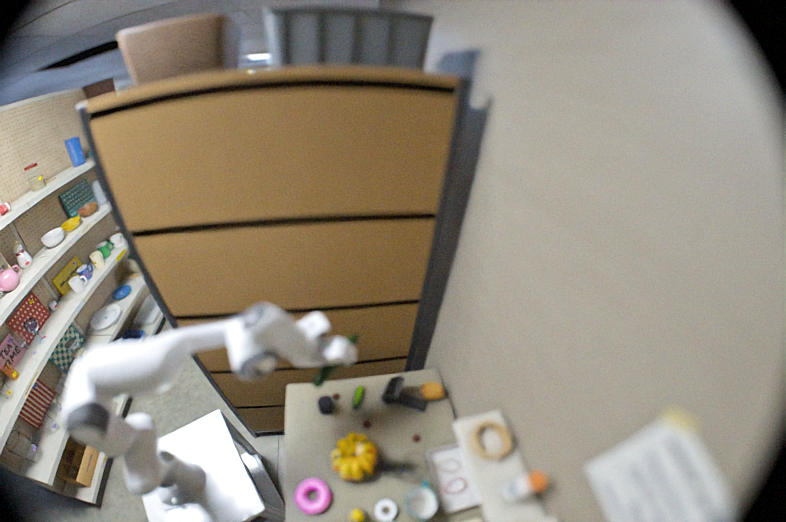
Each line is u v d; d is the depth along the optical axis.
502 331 0.645
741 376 0.154
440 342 1.064
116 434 0.470
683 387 0.224
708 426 0.181
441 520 0.649
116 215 0.578
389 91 0.547
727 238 0.176
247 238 0.708
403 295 0.944
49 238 1.087
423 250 0.837
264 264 0.769
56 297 1.182
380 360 1.174
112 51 1.812
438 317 1.073
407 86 0.545
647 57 0.222
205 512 0.709
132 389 0.409
